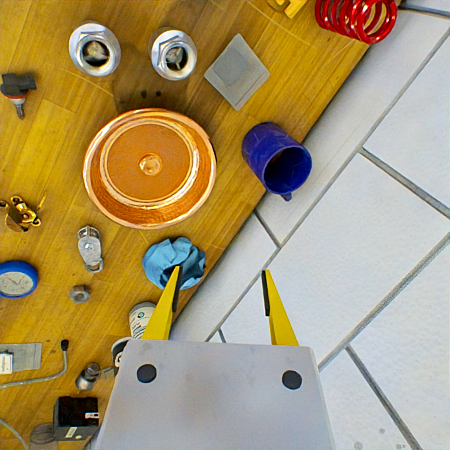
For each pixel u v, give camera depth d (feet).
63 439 2.723
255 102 1.903
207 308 2.496
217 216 2.256
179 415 0.344
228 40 1.690
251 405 0.356
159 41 1.408
